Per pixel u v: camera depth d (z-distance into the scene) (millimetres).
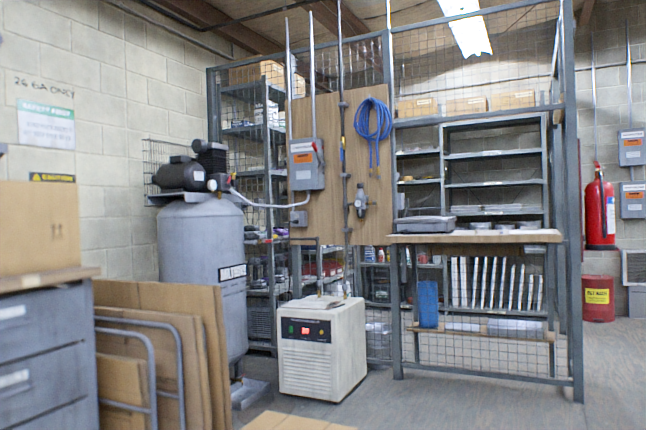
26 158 2147
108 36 2589
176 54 3091
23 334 1373
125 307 2146
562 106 2350
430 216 4655
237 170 3664
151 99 2877
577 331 2334
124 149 2676
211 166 2729
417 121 2688
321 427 1884
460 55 4713
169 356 1845
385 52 2754
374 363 2843
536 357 3077
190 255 2450
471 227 4326
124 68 2693
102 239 2521
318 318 2439
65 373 1493
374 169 2784
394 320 2769
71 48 2378
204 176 2561
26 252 1418
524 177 4472
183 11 3073
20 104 2121
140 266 2761
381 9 3721
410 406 2388
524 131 4461
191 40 3200
